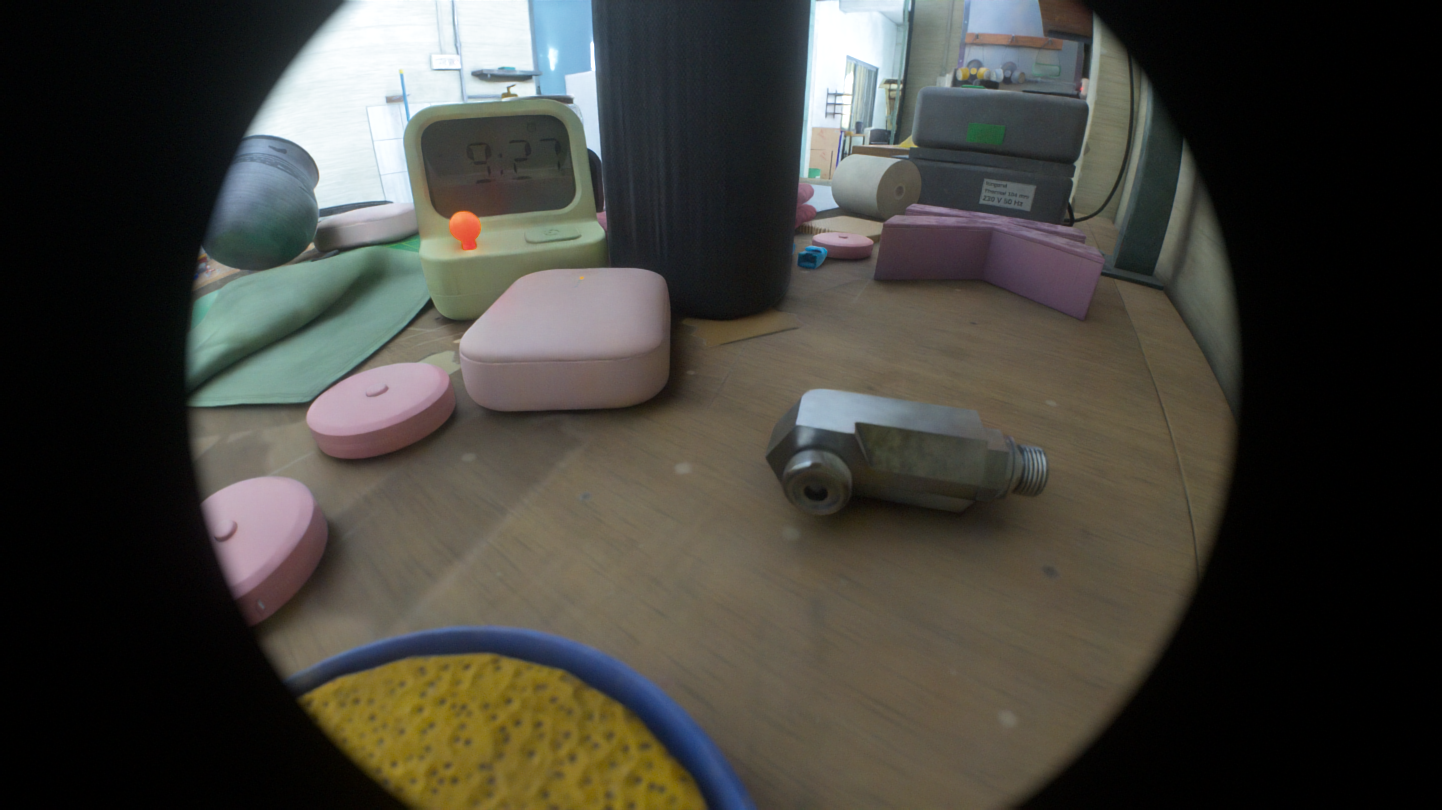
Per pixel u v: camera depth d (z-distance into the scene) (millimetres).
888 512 128
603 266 261
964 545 117
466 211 226
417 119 224
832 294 291
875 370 202
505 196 255
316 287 240
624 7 188
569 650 66
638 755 53
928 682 86
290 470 136
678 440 156
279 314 219
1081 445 154
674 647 93
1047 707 78
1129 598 98
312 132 2134
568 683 61
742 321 250
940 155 545
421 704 56
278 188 316
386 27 2226
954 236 309
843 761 74
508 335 157
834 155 6512
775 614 100
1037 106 461
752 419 168
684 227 227
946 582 107
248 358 204
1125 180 680
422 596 101
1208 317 259
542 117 254
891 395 183
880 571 110
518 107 244
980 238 312
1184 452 148
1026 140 482
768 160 215
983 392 186
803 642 94
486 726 54
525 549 115
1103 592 101
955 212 354
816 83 6437
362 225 393
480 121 241
